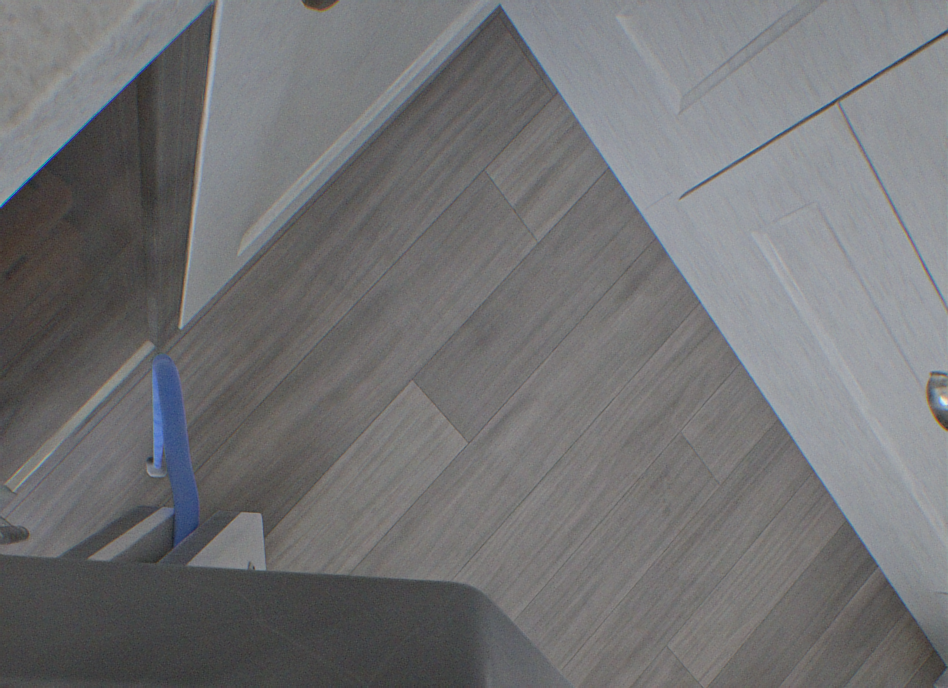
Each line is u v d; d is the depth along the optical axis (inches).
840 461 55.54
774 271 43.59
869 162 35.16
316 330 44.61
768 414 56.10
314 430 45.57
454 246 46.40
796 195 38.86
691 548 55.93
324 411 45.57
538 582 52.28
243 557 5.08
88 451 41.79
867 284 40.07
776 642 60.12
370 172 44.07
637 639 55.77
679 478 54.54
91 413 34.85
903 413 45.69
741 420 55.42
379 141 43.93
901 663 65.05
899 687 65.47
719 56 36.35
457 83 44.79
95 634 2.60
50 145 10.48
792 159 37.49
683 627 56.93
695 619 57.16
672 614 56.40
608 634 54.87
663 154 42.50
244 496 44.91
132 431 42.33
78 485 41.92
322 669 2.51
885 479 50.64
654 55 38.53
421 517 48.71
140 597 2.84
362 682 2.47
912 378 43.25
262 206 32.26
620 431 52.33
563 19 40.16
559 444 50.99
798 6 32.20
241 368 43.62
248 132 20.93
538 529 51.58
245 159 22.79
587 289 49.72
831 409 49.01
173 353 42.33
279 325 43.89
